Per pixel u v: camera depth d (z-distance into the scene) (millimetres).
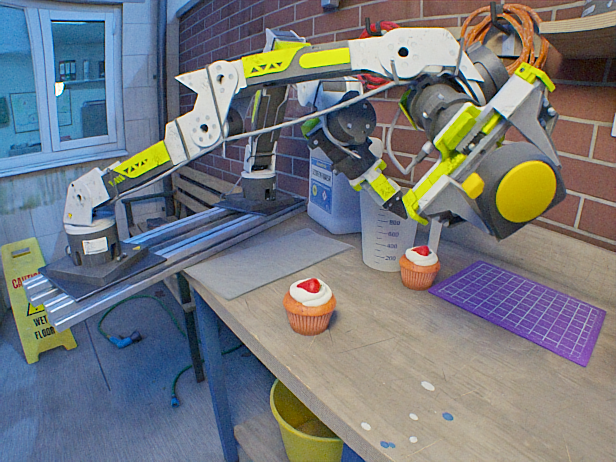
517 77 247
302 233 849
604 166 524
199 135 407
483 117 275
